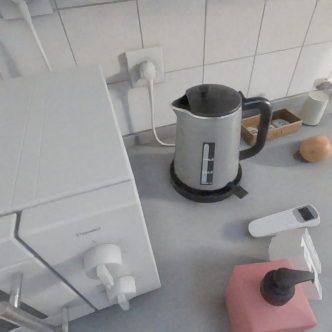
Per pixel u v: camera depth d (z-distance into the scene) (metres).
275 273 0.254
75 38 0.471
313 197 0.537
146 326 0.380
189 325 0.378
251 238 0.476
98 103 0.349
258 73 0.668
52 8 0.429
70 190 0.234
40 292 0.283
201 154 0.464
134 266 0.316
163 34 0.518
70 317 0.367
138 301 0.406
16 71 0.478
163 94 0.618
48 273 0.260
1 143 0.293
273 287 0.261
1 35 0.432
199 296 0.406
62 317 0.324
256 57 0.631
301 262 0.337
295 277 0.249
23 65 0.475
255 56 0.628
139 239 0.272
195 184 0.521
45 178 0.247
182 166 0.515
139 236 0.267
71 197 0.230
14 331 0.336
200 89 0.424
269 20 0.573
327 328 0.366
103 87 0.384
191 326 0.377
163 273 0.437
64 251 0.241
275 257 0.355
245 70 0.648
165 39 0.527
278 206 0.525
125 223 0.241
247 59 0.626
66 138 0.294
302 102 0.796
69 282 0.290
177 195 0.561
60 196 0.231
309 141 0.584
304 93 0.779
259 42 0.604
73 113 0.334
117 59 0.523
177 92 0.627
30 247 0.221
